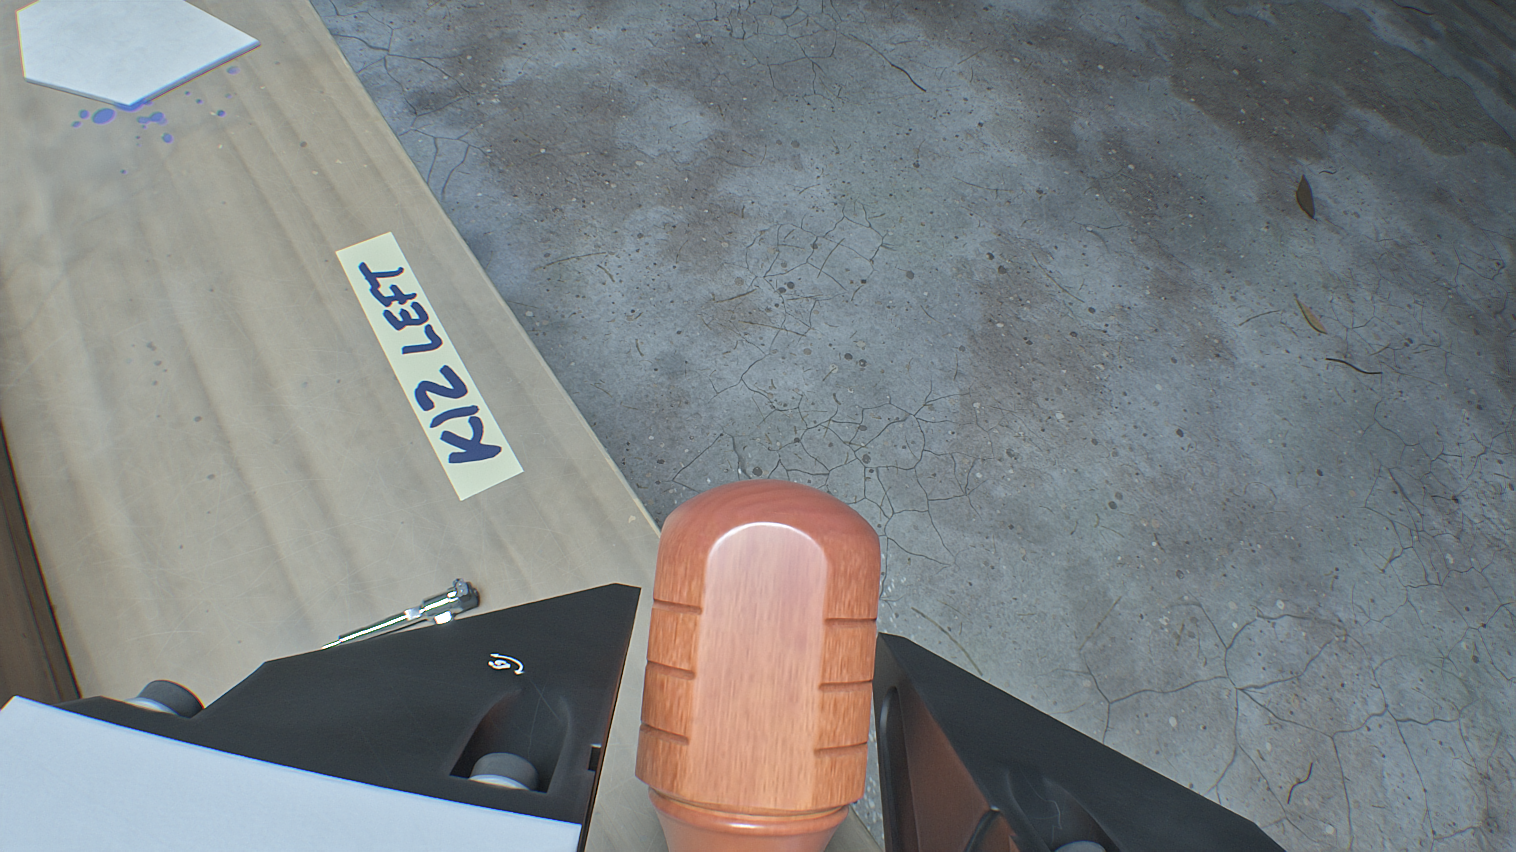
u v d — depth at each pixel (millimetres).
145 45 381
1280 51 2066
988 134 1687
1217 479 1349
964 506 1252
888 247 1489
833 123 1631
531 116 1518
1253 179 1763
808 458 1252
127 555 267
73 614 255
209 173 352
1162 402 1410
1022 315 1458
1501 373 1603
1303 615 1248
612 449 1209
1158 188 1690
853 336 1379
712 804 100
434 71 1542
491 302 340
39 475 275
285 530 281
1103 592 1217
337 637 267
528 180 1439
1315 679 1197
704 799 99
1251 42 2060
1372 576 1303
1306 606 1257
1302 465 1392
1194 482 1339
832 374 1335
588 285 1347
